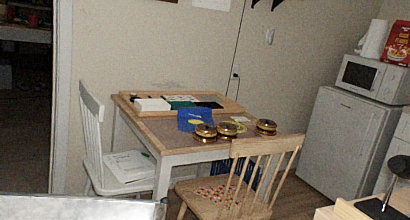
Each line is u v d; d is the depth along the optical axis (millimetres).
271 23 2442
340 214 877
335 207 888
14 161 2527
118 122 2009
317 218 893
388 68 2397
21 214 967
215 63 2313
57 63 1806
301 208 2556
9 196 946
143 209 1005
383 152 2479
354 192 2497
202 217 1505
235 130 1625
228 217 1489
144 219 1016
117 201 987
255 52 2460
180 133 1605
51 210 973
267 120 1813
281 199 2622
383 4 2972
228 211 1569
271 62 2575
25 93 3841
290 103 2847
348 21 2847
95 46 1871
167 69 2141
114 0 1839
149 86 2118
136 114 1751
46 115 3373
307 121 3045
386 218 817
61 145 1953
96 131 1520
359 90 2576
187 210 2285
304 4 2538
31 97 3754
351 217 852
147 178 1715
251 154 1346
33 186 2281
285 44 2583
